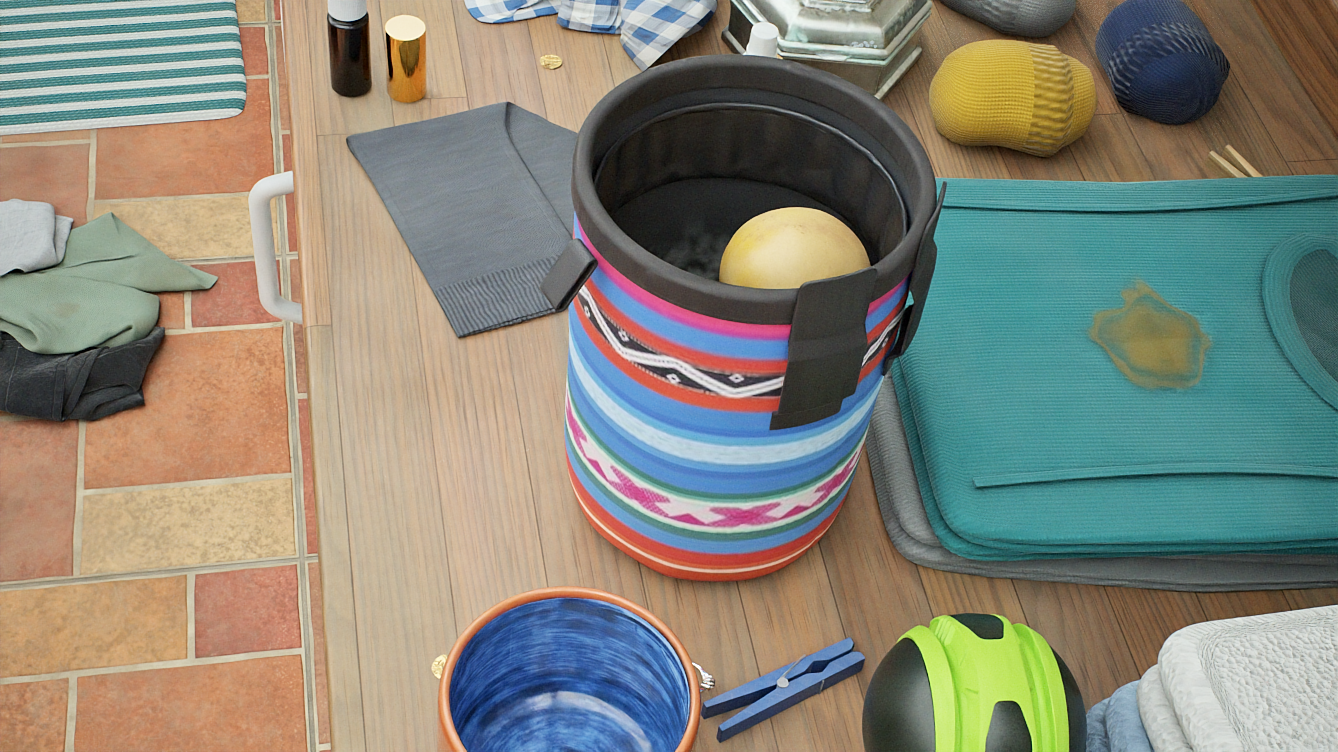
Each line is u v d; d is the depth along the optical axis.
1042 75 0.996
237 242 2.188
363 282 0.911
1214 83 1.042
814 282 0.645
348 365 0.874
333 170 0.964
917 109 1.047
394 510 0.819
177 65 2.382
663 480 0.740
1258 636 0.696
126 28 2.422
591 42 1.058
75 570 1.857
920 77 1.067
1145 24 1.042
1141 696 0.714
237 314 2.111
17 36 2.389
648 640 0.712
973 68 0.999
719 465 0.725
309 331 0.886
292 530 1.916
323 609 0.783
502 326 0.898
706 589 0.808
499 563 0.806
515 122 0.999
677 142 0.762
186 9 2.462
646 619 0.704
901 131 0.721
